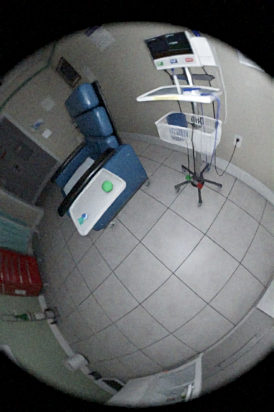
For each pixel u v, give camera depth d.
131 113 1.202
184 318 0.667
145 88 0.697
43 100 0.915
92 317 0.955
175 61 0.155
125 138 1.925
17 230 1.514
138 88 0.732
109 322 0.872
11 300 0.724
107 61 0.425
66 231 1.626
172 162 1.280
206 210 0.939
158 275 0.912
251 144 0.487
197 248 0.864
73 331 0.936
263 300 0.320
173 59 0.148
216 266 0.741
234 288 0.594
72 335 0.909
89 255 1.278
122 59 0.383
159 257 0.969
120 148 0.770
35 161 2.429
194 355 0.416
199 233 0.901
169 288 0.831
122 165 0.845
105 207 0.580
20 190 2.462
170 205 1.103
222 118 0.528
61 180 1.150
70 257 1.400
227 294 0.603
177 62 0.157
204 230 0.890
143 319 0.787
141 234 1.117
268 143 0.334
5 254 0.960
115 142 0.774
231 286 0.615
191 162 1.175
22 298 0.967
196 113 0.408
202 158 1.102
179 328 0.637
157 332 0.684
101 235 1.308
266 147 0.374
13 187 2.211
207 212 0.929
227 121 0.515
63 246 1.542
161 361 0.486
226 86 0.256
